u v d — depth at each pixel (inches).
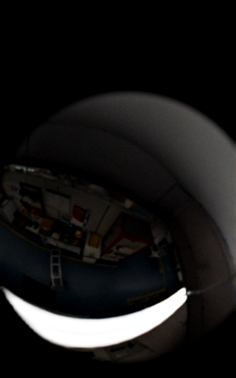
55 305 32.87
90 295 67.38
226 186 3.99
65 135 12.23
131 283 106.84
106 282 89.61
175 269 192.58
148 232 73.23
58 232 60.56
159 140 9.27
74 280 68.55
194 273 34.33
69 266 74.95
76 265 81.31
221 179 4.24
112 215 72.24
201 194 17.51
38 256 52.68
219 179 4.71
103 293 77.51
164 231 82.04
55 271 59.71
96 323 5.50
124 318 8.24
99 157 29.05
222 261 19.94
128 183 43.16
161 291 122.43
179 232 56.54
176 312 58.85
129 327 6.79
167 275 159.86
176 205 56.52
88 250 74.29
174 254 218.92
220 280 15.84
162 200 53.23
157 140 9.77
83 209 63.72
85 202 58.30
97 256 76.27
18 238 36.15
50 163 21.80
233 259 7.95
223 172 2.96
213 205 13.14
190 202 50.61
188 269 39.51
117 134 17.62
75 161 27.58
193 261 38.67
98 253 78.84
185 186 29.99
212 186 8.11
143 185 44.34
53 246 73.88
